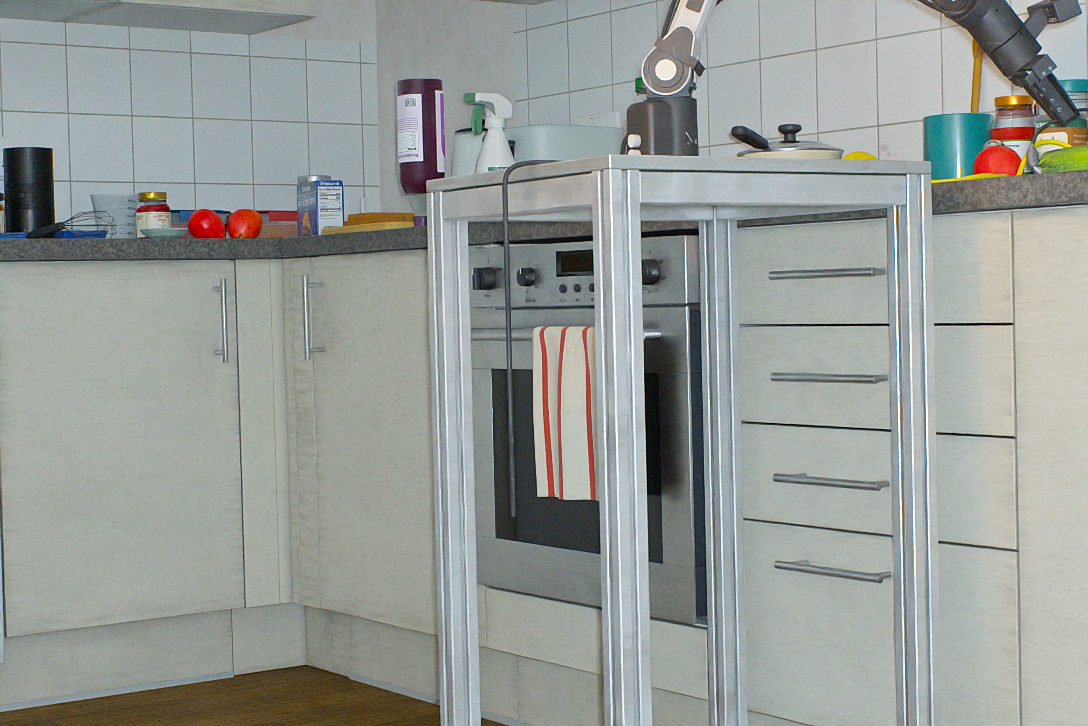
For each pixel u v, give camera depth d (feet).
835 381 8.487
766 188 7.388
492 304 10.762
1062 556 7.678
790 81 11.538
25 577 11.915
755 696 9.208
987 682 8.022
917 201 7.809
